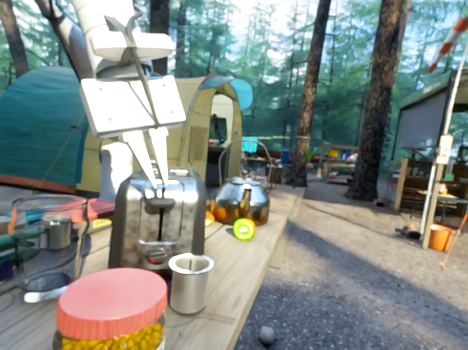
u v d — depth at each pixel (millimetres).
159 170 389
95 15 339
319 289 1930
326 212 4356
